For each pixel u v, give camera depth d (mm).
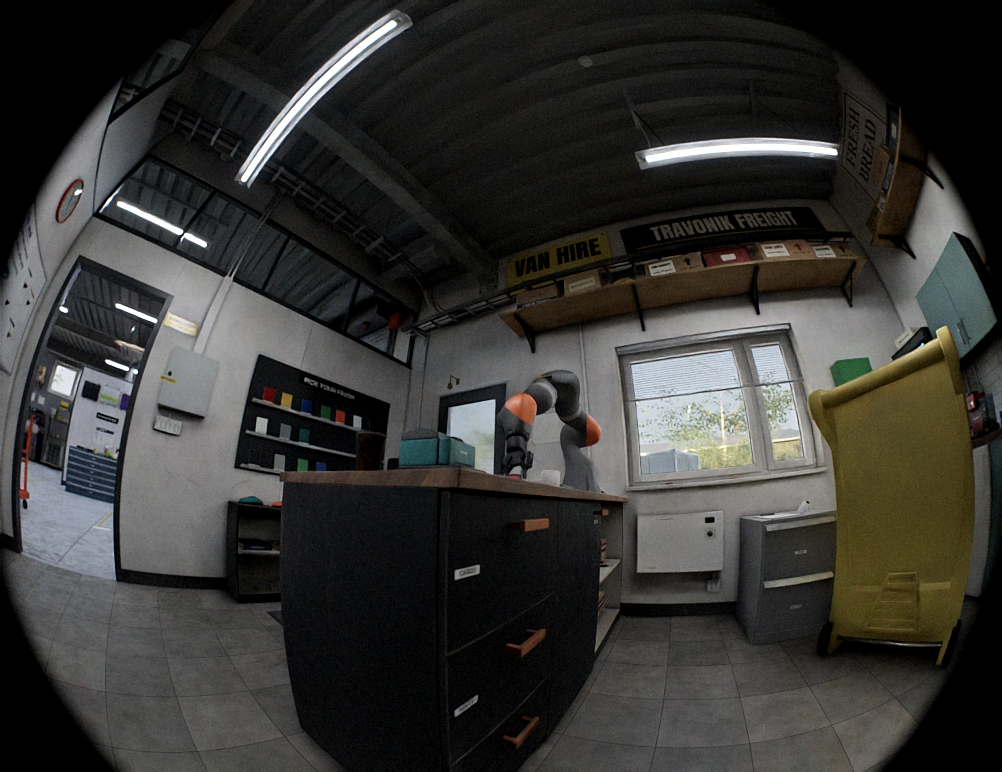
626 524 2140
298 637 625
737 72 693
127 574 904
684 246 2024
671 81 1075
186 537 1416
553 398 1340
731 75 752
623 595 2005
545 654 718
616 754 568
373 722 439
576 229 2946
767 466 1791
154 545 1171
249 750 356
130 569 941
